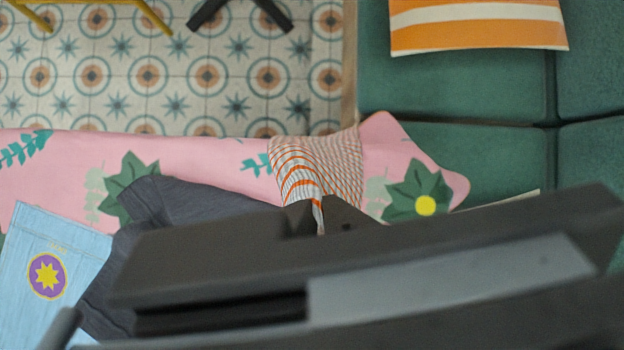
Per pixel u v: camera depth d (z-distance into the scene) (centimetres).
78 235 29.3
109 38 104.2
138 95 104.2
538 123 64.3
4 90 102.7
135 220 29.4
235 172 30.1
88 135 30.3
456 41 52.9
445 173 31.9
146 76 104.4
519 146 59.4
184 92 104.7
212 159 30.0
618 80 44.7
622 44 43.8
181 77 104.8
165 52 104.8
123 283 5.4
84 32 104.0
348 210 9.8
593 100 49.3
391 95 58.7
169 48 104.8
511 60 59.6
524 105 59.5
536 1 50.5
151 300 5.2
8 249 29.1
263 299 5.8
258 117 105.3
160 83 104.5
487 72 59.4
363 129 38.4
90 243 29.3
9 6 103.2
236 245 5.6
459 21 50.7
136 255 5.9
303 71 106.1
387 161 30.5
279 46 106.0
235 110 105.2
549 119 60.9
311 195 10.9
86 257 29.2
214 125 104.9
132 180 29.9
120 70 104.2
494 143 59.2
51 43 103.5
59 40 103.6
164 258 5.7
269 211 6.2
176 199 27.4
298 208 9.3
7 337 28.8
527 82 59.7
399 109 59.2
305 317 5.5
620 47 44.1
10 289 28.9
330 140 30.5
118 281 5.5
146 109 104.3
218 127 104.9
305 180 11.8
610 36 45.7
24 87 102.9
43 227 29.2
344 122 89.3
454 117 60.9
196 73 105.0
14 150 29.5
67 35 103.8
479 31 51.8
